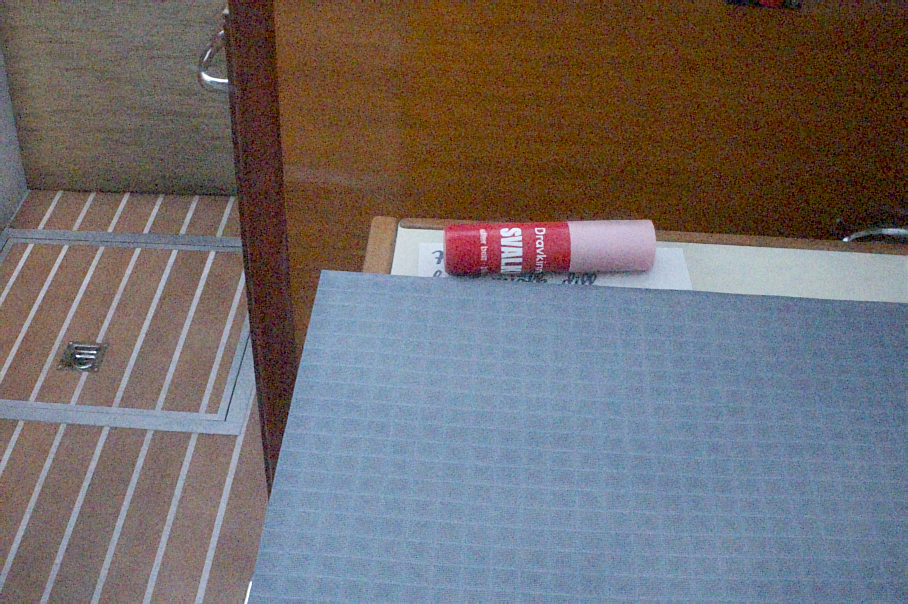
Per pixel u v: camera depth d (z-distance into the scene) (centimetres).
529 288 65.6
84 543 135.9
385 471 54.7
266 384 101.2
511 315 63.9
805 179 87.0
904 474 55.3
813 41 80.4
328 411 57.7
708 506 53.6
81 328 166.5
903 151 85.0
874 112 83.3
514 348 62.0
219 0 172.6
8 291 172.8
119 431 150.6
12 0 173.6
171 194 193.3
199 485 143.8
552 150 86.9
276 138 87.2
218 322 168.2
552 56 82.4
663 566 50.9
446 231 66.0
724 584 50.1
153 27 175.6
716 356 61.7
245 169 88.8
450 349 61.6
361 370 60.0
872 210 88.2
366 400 58.4
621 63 82.4
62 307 170.1
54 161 190.4
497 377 60.2
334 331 62.3
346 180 89.3
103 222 186.9
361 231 92.0
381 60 83.3
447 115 85.7
